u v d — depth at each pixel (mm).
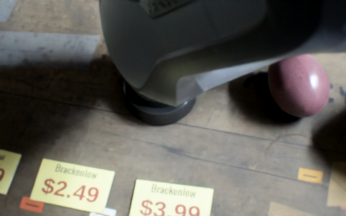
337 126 645
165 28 325
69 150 645
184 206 606
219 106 664
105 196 615
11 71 701
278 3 226
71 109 671
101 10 396
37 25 733
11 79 695
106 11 385
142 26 350
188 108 652
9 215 610
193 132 650
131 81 398
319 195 606
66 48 714
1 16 744
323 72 618
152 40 346
